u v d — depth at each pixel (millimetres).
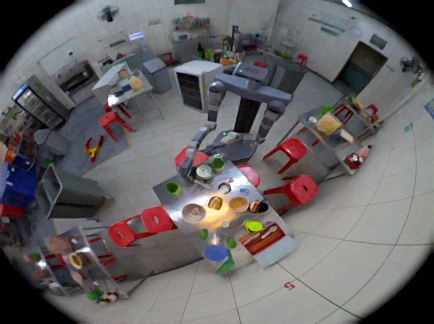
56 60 1578
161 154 1865
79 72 2637
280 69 1622
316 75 3200
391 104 1433
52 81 1327
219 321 211
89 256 633
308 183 1157
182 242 1390
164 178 1722
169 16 1515
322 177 1745
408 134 464
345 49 1658
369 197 528
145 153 1867
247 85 758
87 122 2179
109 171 1739
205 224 838
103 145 1926
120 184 1665
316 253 459
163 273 1100
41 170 1668
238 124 1387
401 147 504
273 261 615
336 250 378
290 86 1935
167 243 1374
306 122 1222
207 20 1954
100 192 1394
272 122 885
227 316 240
